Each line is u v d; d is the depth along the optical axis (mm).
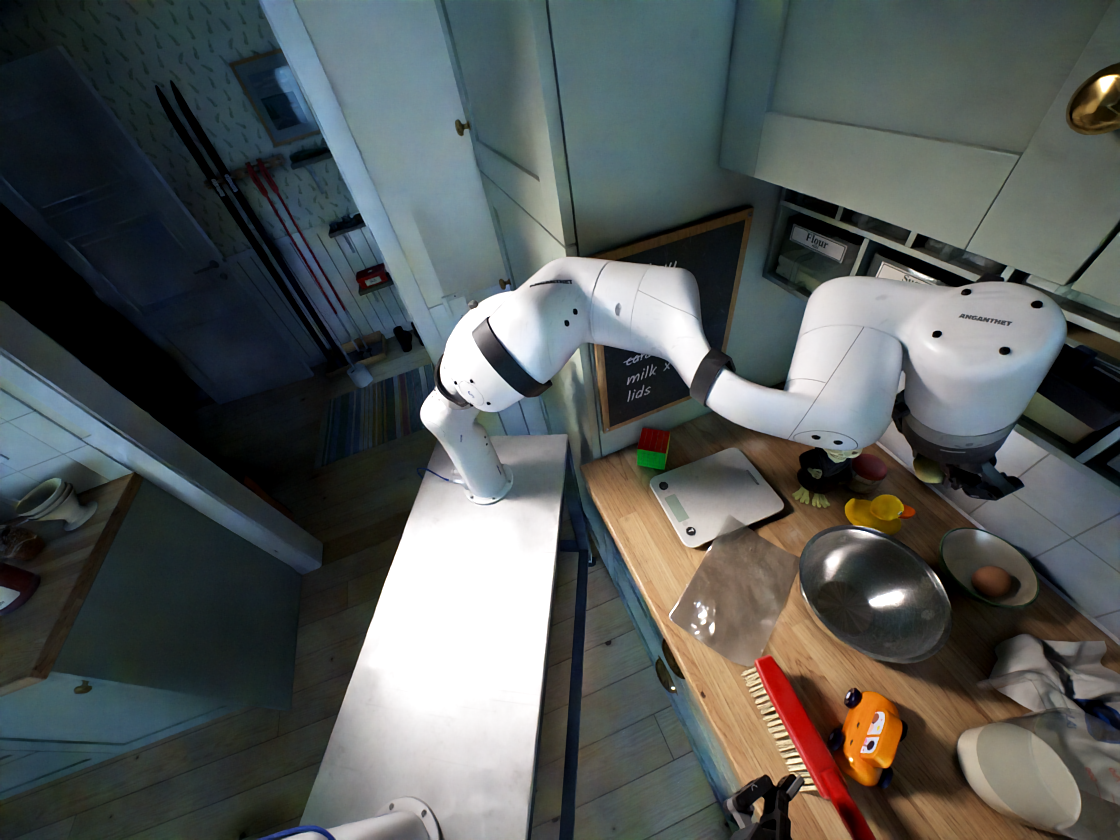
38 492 996
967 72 249
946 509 661
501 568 783
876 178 329
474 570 789
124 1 1565
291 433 2549
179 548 1217
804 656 559
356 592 1699
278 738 1343
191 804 1235
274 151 2126
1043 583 553
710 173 514
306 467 2301
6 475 1010
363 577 1745
